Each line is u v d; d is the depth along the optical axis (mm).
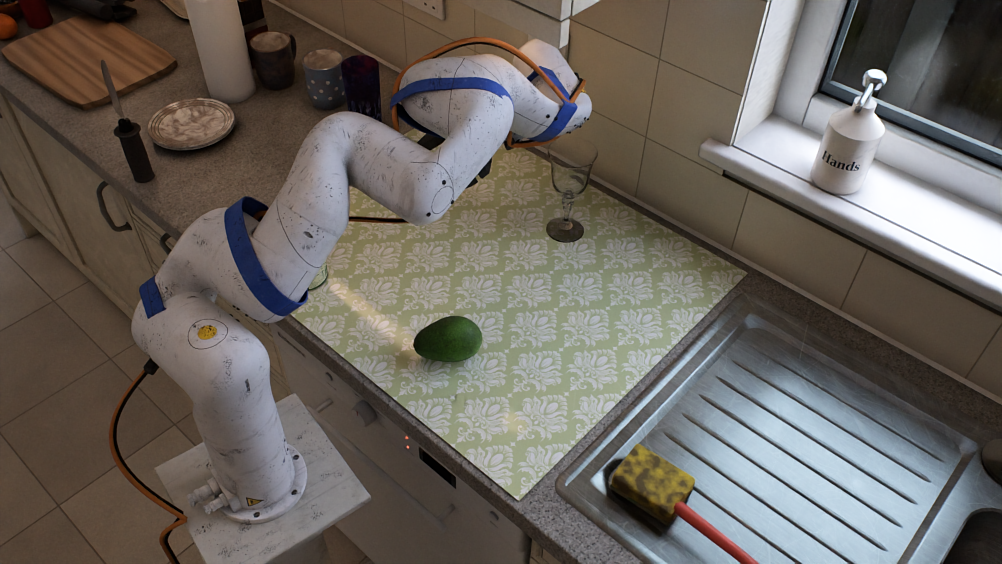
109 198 1825
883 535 1077
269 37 1741
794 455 1155
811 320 1327
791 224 1311
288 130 1659
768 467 1144
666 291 1364
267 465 1059
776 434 1182
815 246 1302
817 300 1353
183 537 2030
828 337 1298
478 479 1122
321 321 1308
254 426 996
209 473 1160
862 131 1161
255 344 941
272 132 1654
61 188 2085
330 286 1361
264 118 1686
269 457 1053
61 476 2142
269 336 1541
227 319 953
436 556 1531
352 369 1247
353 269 1389
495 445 1155
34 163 2110
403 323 1308
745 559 1007
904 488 1125
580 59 1433
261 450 1033
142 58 1806
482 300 1344
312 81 1661
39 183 2190
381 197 970
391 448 1388
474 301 1342
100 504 2088
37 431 2235
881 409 1214
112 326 2494
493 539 1289
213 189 1530
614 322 1315
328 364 1285
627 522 1077
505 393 1217
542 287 1366
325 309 1326
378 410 1317
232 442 997
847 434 1183
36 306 2545
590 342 1286
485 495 1133
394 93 1028
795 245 1328
